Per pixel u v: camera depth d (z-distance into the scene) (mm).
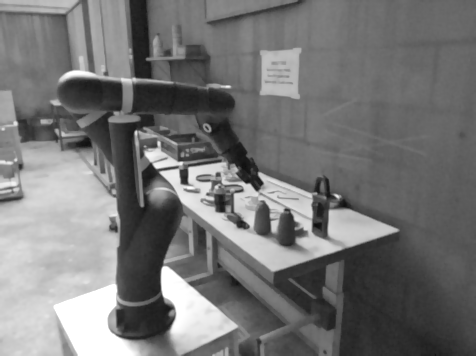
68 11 6969
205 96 1095
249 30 2030
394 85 1315
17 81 7320
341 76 1517
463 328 1225
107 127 1154
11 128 5108
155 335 1093
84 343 1063
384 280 1478
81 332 1107
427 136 1236
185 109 1077
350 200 1573
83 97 956
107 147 1164
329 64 1564
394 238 1336
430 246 1285
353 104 1485
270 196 1652
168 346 1049
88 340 1075
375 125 1409
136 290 1075
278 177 1995
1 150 5125
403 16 1248
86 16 4075
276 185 1857
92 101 967
